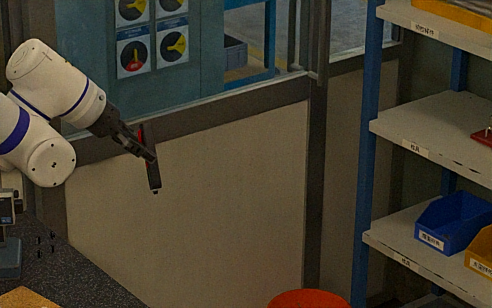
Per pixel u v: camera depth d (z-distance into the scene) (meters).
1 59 5.752
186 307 3.490
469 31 3.076
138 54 4.554
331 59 3.587
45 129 2.245
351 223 3.897
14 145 2.195
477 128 3.361
